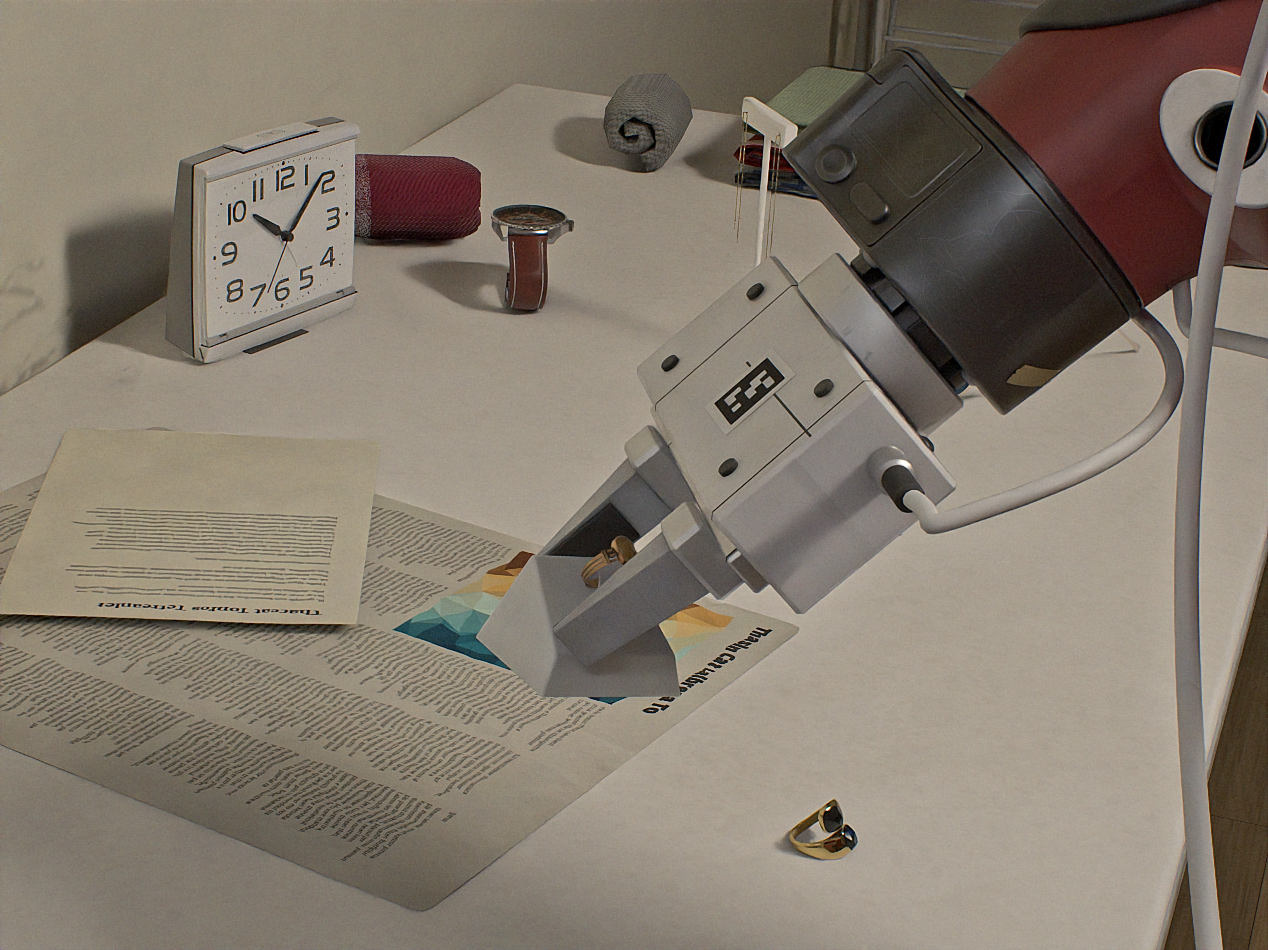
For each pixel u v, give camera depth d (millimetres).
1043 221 726
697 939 852
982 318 732
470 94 1845
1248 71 567
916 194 739
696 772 955
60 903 848
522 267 1389
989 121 738
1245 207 700
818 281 760
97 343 1330
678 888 880
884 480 702
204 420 1242
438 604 1070
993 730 999
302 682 1000
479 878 878
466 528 1143
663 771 954
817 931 860
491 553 1120
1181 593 560
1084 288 734
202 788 921
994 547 1160
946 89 751
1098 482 1238
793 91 1711
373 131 1688
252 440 1220
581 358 1352
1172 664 1062
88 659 1007
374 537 1128
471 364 1334
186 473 1179
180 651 1018
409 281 1450
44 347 1326
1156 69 717
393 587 1083
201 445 1210
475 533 1138
